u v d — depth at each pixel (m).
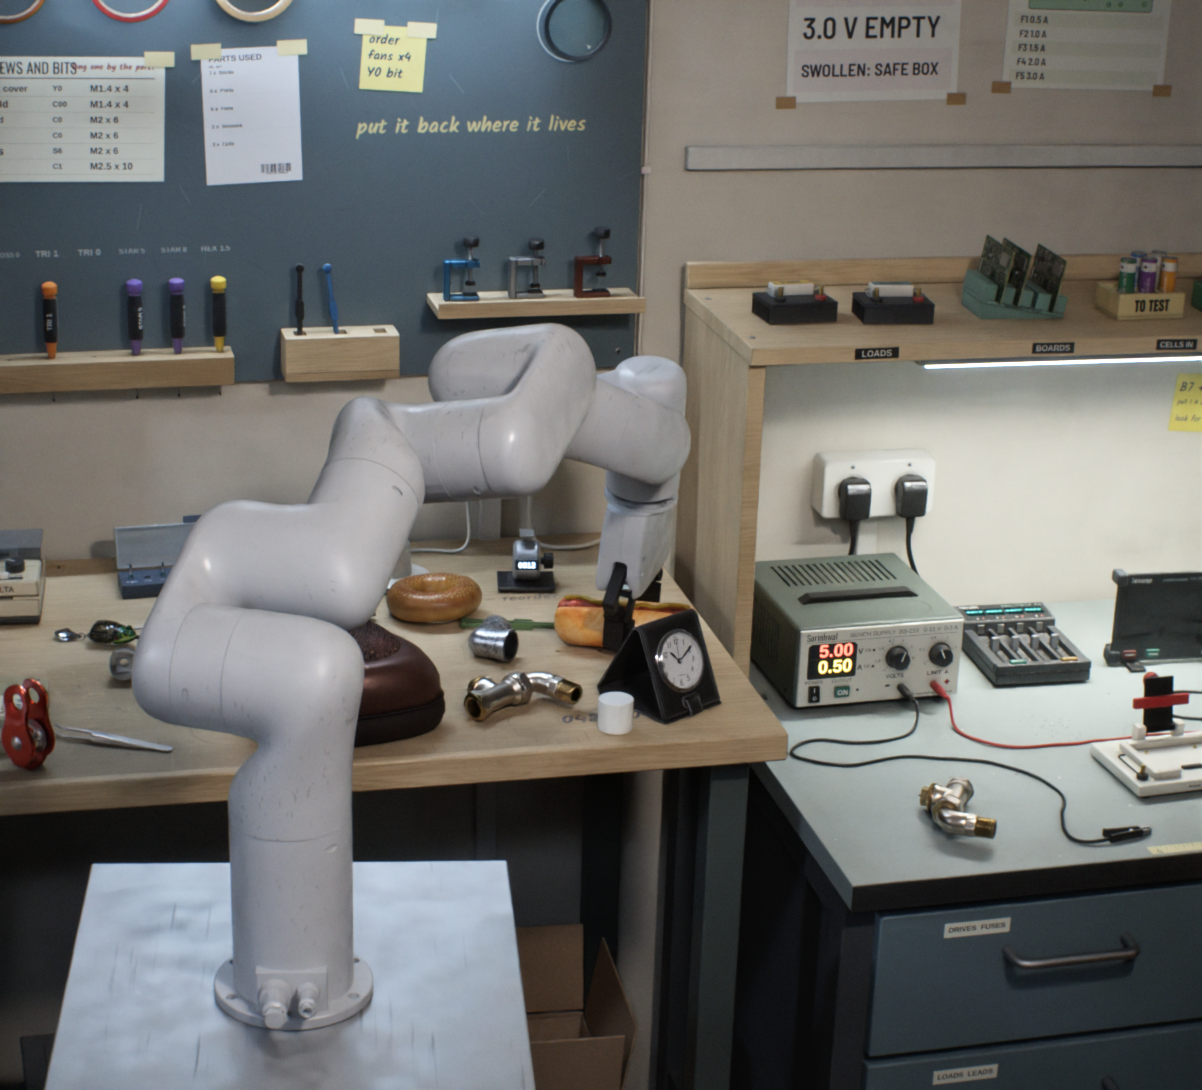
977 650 2.841
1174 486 3.065
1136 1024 2.476
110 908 2.019
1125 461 3.036
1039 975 2.425
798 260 2.811
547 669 2.492
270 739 1.785
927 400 2.943
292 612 1.859
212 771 2.236
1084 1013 2.455
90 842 2.878
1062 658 2.798
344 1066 1.802
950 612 2.729
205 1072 1.787
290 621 1.795
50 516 2.733
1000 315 2.705
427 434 1.993
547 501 2.870
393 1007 1.886
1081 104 2.860
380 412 1.961
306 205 2.665
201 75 2.590
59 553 2.750
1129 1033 2.484
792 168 2.787
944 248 2.881
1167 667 2.862
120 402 2.708
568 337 2.070
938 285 2.847
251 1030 1.845
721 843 2.431
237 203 2.646
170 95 2.589
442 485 1.998
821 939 2.530
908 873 2.348
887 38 2.775
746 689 2.459
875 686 2.714
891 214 2.851
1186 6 2.850
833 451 2.935
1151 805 2.505
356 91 2.636
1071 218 2.907
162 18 2.559
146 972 1.921
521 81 2.675
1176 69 2.874
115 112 2.581
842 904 2.365
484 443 1.968
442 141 2.677
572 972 2.897
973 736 2.659
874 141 2.815
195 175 2.625
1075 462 3.020
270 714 1.774
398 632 2.573
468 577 2.634
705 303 2.727
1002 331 2.655
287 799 1.797
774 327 2.636
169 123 2.599
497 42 2.654
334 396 2.765
